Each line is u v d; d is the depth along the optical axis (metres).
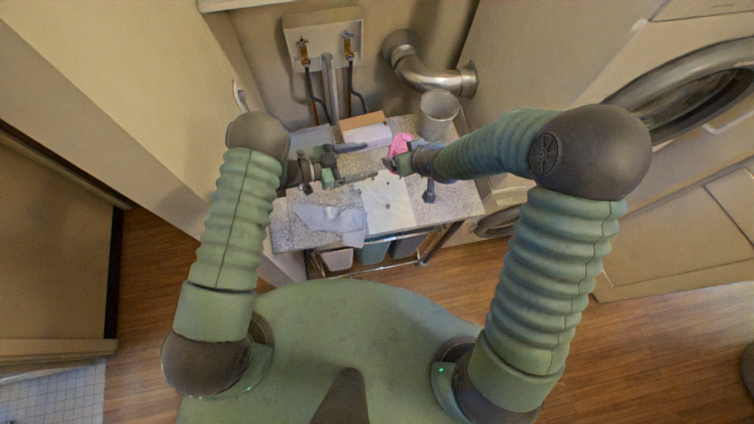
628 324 1.893
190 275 0.414
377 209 1.139
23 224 1.401
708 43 0.662
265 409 0.506
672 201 1.323
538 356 0.329
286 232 1.105
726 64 0.653
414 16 1.214
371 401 0.511
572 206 0.272
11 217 1.353
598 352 1.837
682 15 0.558
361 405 0.268
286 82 1.393
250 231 0.431
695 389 1.773
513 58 0.965
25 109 0.330
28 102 0.324
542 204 0.291
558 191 0.283
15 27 0.259
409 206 1.144
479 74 1.179
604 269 1.795
